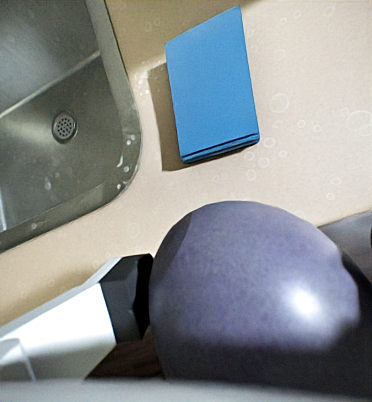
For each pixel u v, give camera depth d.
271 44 0.174
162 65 0.203
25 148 0.448
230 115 0.160
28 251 0.233
